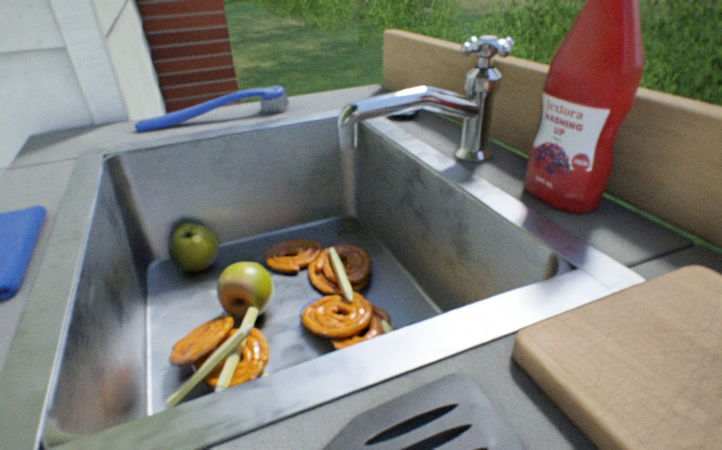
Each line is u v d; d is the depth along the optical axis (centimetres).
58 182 51.4
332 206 76.3
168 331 55.3
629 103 34.5
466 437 21.1
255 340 50.1
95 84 68.2
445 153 53.9
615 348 24.3
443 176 48.3
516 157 51.9
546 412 23.1
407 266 62.9
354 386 24.7
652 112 37.0
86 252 38.8
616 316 26.4
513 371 25.5
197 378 45.9
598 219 39.3
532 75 48.4
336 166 72.5
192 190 65.0
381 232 69.4
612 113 34.6
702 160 34.3
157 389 47.8
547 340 25.1
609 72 33.2
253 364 47.4
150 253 67.1
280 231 74.5
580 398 21.8
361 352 26.9
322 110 71.6
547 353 24.2
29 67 65.5
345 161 72.4
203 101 302.1
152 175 61.6
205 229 64.6
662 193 37.9
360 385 24.8
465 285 49.0
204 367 46.3
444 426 21.7
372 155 65.3
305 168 70.4
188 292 61.8
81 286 35.1
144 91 144.5
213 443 22.2
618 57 32.7
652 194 38.7
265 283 54.1
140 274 61.8
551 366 23.5
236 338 47.5
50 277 34.9
